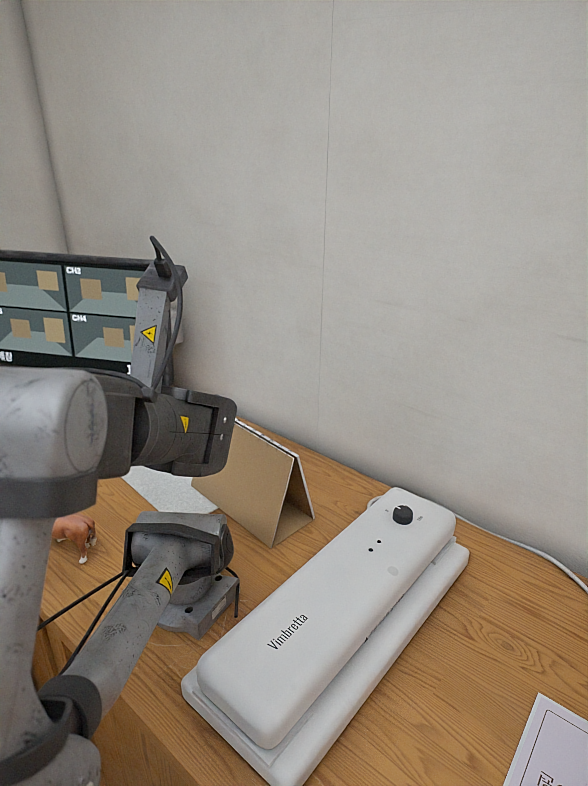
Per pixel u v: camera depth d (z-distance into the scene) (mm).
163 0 923
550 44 584
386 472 952
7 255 1092
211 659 524
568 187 617
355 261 844
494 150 656
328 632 554
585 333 658
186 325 1201
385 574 628
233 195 969
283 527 830
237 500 836
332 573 628
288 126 841
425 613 654
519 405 745
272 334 1026
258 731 476
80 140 1227
